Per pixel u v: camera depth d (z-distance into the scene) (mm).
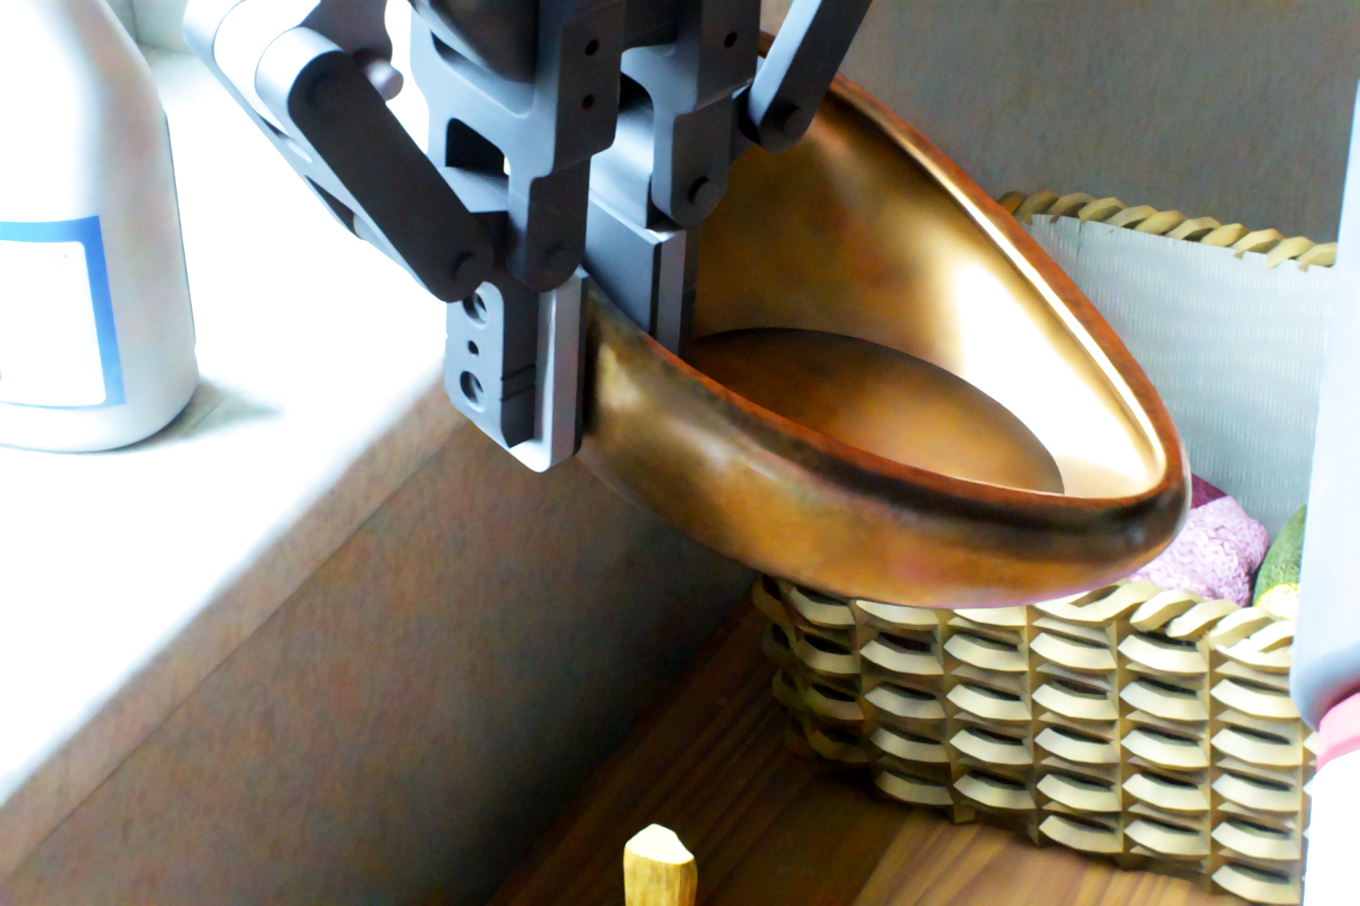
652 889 840
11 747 742
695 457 555
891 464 562
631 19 518
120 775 847
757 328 638
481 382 552
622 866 999
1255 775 942
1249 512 1106
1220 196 1580
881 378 633
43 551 801
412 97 982
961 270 646
